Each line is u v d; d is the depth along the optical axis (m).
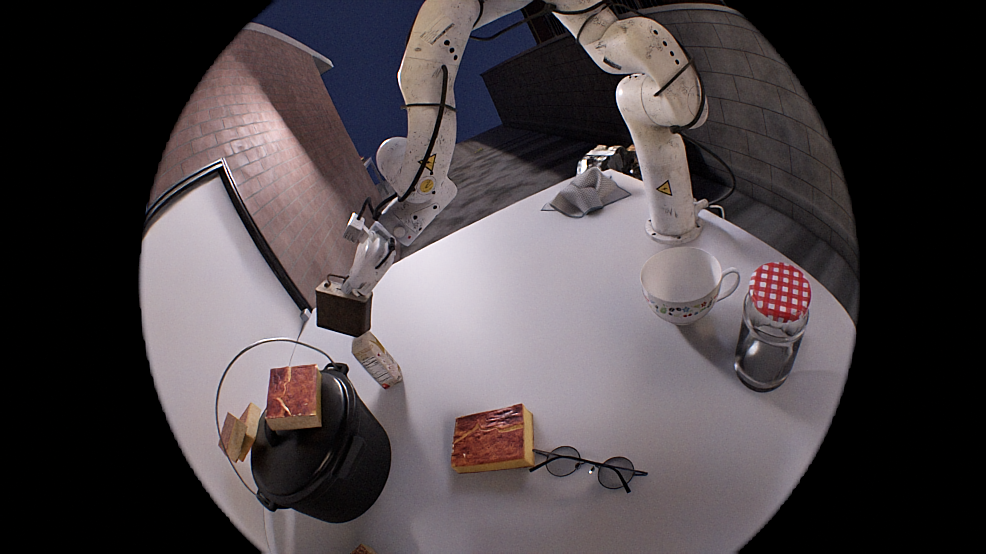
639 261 0.578
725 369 0.341
